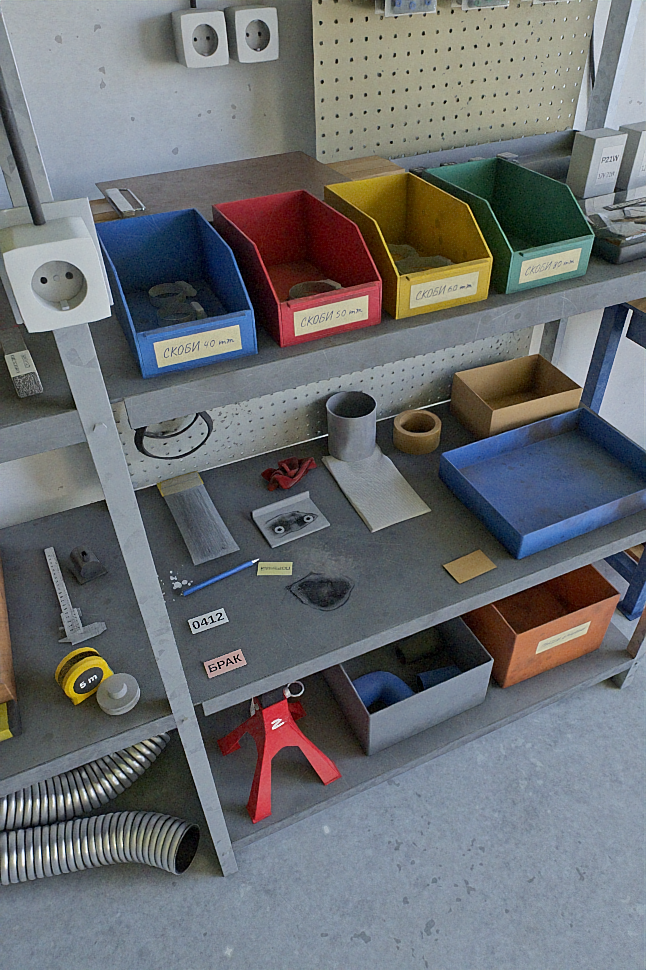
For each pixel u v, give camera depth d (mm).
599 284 815
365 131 1109
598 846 1408
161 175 974
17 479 1317
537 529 1240
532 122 1225
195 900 1350
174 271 818
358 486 1345
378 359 744
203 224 760
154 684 1015
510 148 1187
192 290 795
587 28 1162
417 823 1452
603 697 1670
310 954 1275
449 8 1049
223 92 1063
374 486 1345
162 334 640
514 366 1527
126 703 974
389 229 904
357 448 1379
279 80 1086
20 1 899
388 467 1385
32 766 922
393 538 1237
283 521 1270
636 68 1341
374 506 1299
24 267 489
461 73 1118
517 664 1498
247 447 1400
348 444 1371
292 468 1386
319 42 1077
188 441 1330
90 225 537
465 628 1492
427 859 1397
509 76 1242
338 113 1074
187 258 815
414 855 1404
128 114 1028
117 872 1392
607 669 1581
